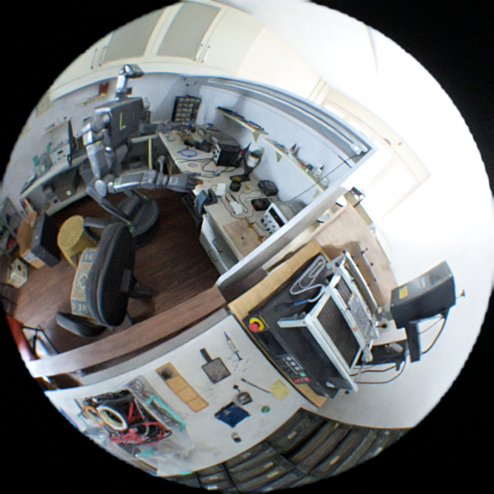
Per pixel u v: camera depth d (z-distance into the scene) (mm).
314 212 493
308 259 784
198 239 1470
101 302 238
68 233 500
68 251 479
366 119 1552
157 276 1124
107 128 322
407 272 729
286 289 532
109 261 286
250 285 1428
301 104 390
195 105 999
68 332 413
